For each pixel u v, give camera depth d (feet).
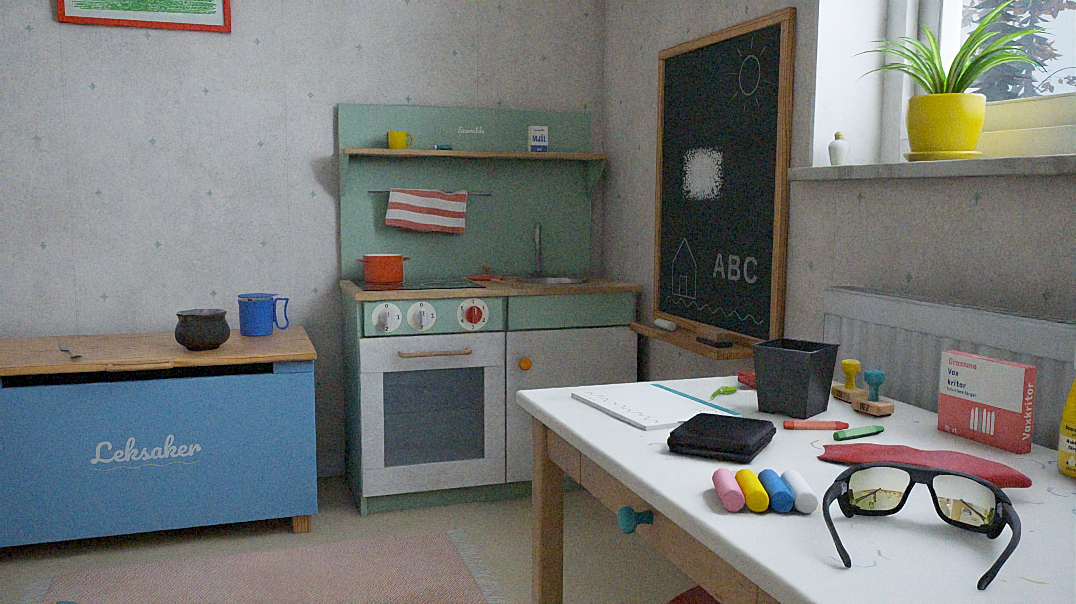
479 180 8.303
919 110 4.634
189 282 7.667
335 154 7.931
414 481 7.245
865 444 3.281
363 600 5.677
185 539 6.703
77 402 6.161
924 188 4.649
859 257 5.157
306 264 7.963
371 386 7.039
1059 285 3.898
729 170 6.414
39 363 6.058
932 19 5.344
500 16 8.261
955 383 3.594
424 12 8.035
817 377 3.851
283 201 7.836
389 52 7.977
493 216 8.387
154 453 6.361
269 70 7.672
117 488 6.310
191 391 6.393
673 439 3.316
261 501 6.644
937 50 4.582
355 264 8.028
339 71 7.859
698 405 4.003
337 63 7.845
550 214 8.567
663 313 7.449
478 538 6.754
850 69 5.535
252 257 7.808
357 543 6.606
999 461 3.252
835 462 3.228
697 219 6.889
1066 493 2.902
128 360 6.186
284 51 7.693
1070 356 3.524
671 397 4.160
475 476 7.410
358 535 6.801
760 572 2.326
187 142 7.531
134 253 7.500
